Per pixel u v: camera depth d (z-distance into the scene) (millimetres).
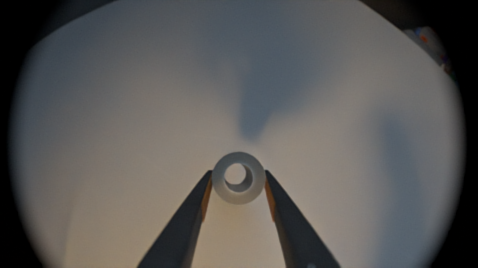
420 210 260
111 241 255
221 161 155
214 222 265
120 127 333
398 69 379
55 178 295
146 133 326
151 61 399
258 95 354
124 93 365
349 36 423
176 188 286
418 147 303
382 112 334
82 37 453
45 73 405
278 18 452
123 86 373
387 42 416
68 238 255
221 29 437
